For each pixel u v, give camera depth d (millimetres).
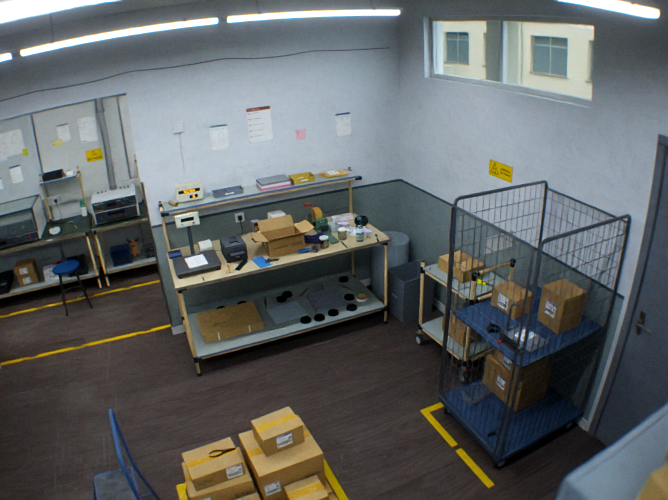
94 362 4103
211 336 4002
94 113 5243
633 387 2598
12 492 2686
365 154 4603
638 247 2434
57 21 2965
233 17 2614
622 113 2335
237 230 4379
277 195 4408
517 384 2488
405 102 4444
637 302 2509
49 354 4207
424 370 3853
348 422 3378
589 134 2603
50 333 4542
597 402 2912
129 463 3032
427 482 2829
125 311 4913
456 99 3731
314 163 4433
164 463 3047
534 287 2235
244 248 3860
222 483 2507
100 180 5564
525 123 3093
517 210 3374
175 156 3911
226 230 4337
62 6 789
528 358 2538
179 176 3988
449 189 4117
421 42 3963
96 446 3163
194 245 4227
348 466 3003
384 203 4892
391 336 4316
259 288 4689
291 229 4133
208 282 3616
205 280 3618
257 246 4134
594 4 1268
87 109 5190
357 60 4214
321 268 4883
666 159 2135
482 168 3641
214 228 4285
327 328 4490
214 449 2609
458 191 4002
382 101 4463
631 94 2241
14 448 3068
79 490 2774
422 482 2833
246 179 4235
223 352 3928
